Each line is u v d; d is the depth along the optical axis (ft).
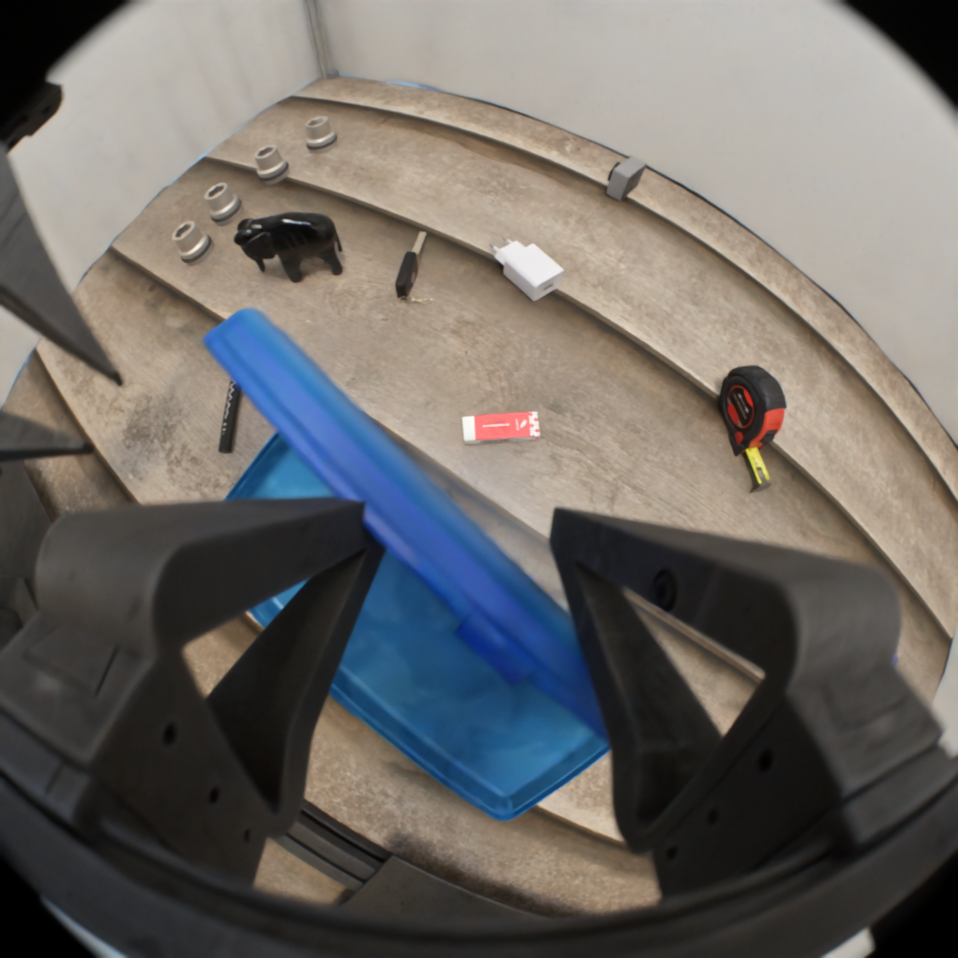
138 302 1.289
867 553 1.199
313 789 0.987
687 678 1.099
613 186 1.395
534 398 1.247
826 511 1.223
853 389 1.341
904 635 1.135
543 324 1.302
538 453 1.214
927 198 0.672
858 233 1.069
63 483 1.123
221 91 1.259
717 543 0.176
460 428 1.219
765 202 1.303
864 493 1.247
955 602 1.171
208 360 1.239
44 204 0.834
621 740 0.195
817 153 0.917
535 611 0.279
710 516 1.199
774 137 0.997
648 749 0.180
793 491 1.230
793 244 1.372
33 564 0.909
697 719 0.192
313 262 1.329
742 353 1.327
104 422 1.179
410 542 0.270
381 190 1.416
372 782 1.005
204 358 1.240
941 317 0.989
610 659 0.225
